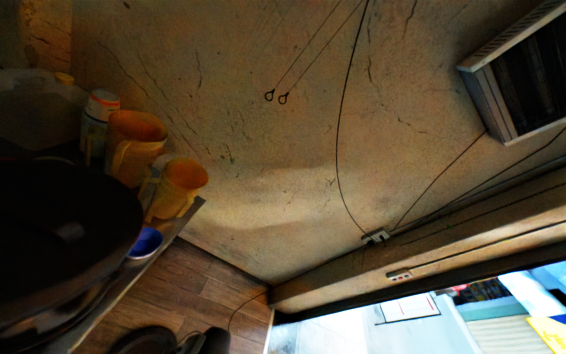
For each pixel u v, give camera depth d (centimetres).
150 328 99.4
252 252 141.5
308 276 144.1
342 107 70.3
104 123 60.3
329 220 109.6
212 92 72.5
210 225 126.5
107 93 57.8
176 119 81.3
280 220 114.7
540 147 70.8
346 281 116.9
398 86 64.0
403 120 70.6
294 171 91.0
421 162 80.3
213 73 68.3
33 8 54.1
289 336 156.3
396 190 90.8
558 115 55.7
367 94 66.6
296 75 65.6
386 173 85.6
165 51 65.7
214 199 110.1
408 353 274.6
